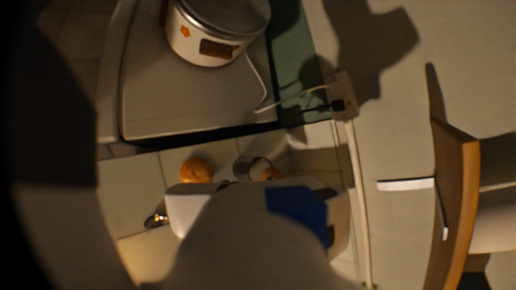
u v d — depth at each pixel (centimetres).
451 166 12.4
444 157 16.0
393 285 28.7
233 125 36.9
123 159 14.5
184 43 22.1
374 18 31.5
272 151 45.1
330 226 9.1
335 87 34.0
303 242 5.2
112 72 14.2
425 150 27.2
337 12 37.5
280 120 54.7
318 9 41.2
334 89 33.7
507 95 14.7
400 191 30.8
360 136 37.1
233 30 23.0
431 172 26.2
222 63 32.9
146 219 14.7
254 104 43.5
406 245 28.3
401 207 30.3
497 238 7.0
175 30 19.7
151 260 11.9
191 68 29.3
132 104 17.5
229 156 33.9
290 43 49.2
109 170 11.8
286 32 50.1
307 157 46.6
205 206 7.0
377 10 30.7
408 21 26.6
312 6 42.4
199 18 17.9
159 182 19.3
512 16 10.9
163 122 22.6
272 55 55.3
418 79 27.4
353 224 39.0
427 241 24.8
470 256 16.3
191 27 18.9
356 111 34.7
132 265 8.7
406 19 26.8
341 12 36.7
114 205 10.8
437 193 19.8
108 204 10.0
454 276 7.2
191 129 27.6
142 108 19.2
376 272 33.2
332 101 34.9
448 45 22.0
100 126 11.9
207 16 18.6
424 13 23.9
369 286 32.2
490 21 14.7
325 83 39.0
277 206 7.2
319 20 41.4
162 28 23.0
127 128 16.2
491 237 7.6
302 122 48.4
